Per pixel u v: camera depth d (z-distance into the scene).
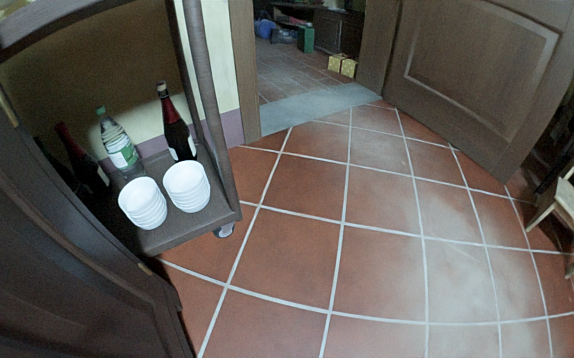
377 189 0.863
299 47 2.190
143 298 0.362
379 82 1.396
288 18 2.694
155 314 0.373
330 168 0.947
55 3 0.146
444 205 0.795
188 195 0.555
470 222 0.728
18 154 0.147
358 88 1.524
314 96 1.411
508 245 0.631
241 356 0.470
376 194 0.845
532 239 0.627
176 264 0.648
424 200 0.817
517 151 0.736
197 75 0.341
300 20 2.546
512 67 0.621
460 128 0.992
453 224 0.729
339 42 1.867
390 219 0.763
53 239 0.182
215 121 0.411
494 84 0.734
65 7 0.159
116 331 0.215
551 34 0.397
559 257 0.532
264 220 0.771
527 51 0.526
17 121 0.143
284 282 0.619
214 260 0.664
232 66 0.793
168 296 0.489
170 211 0.641
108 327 0.203
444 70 0.941
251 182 0.894
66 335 0.129
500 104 0.745
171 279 0.611
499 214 0.740
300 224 0.759
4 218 0.109
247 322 0.536
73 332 0.141
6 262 0.094
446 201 0.808
